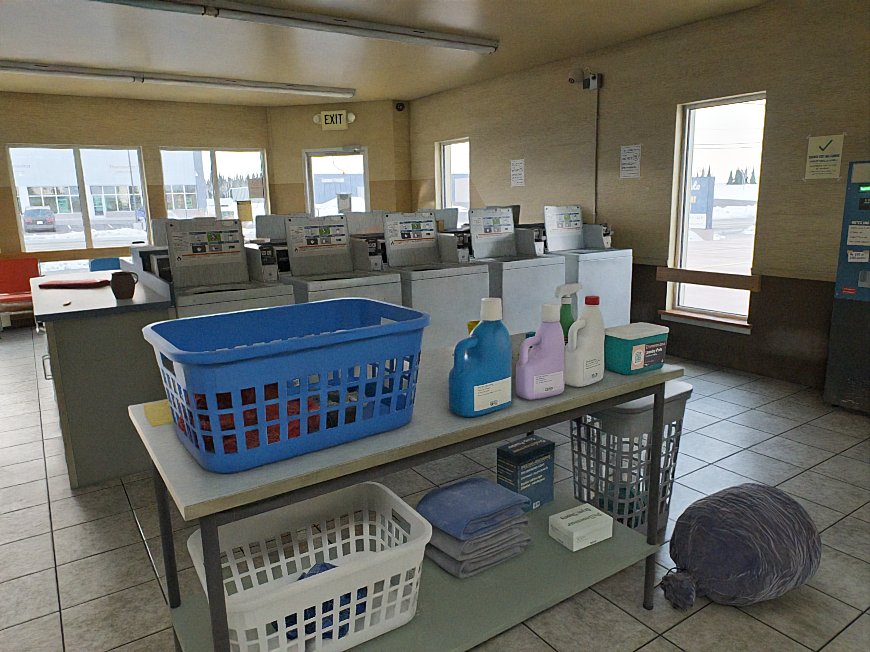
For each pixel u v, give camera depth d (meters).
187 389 1.200
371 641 1.638
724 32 4.582
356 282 3.823
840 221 4.102
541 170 6.363
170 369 3.277
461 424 1.495
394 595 1.816
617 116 5.483
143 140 7.696
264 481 1.218
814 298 4.304
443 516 1.917
